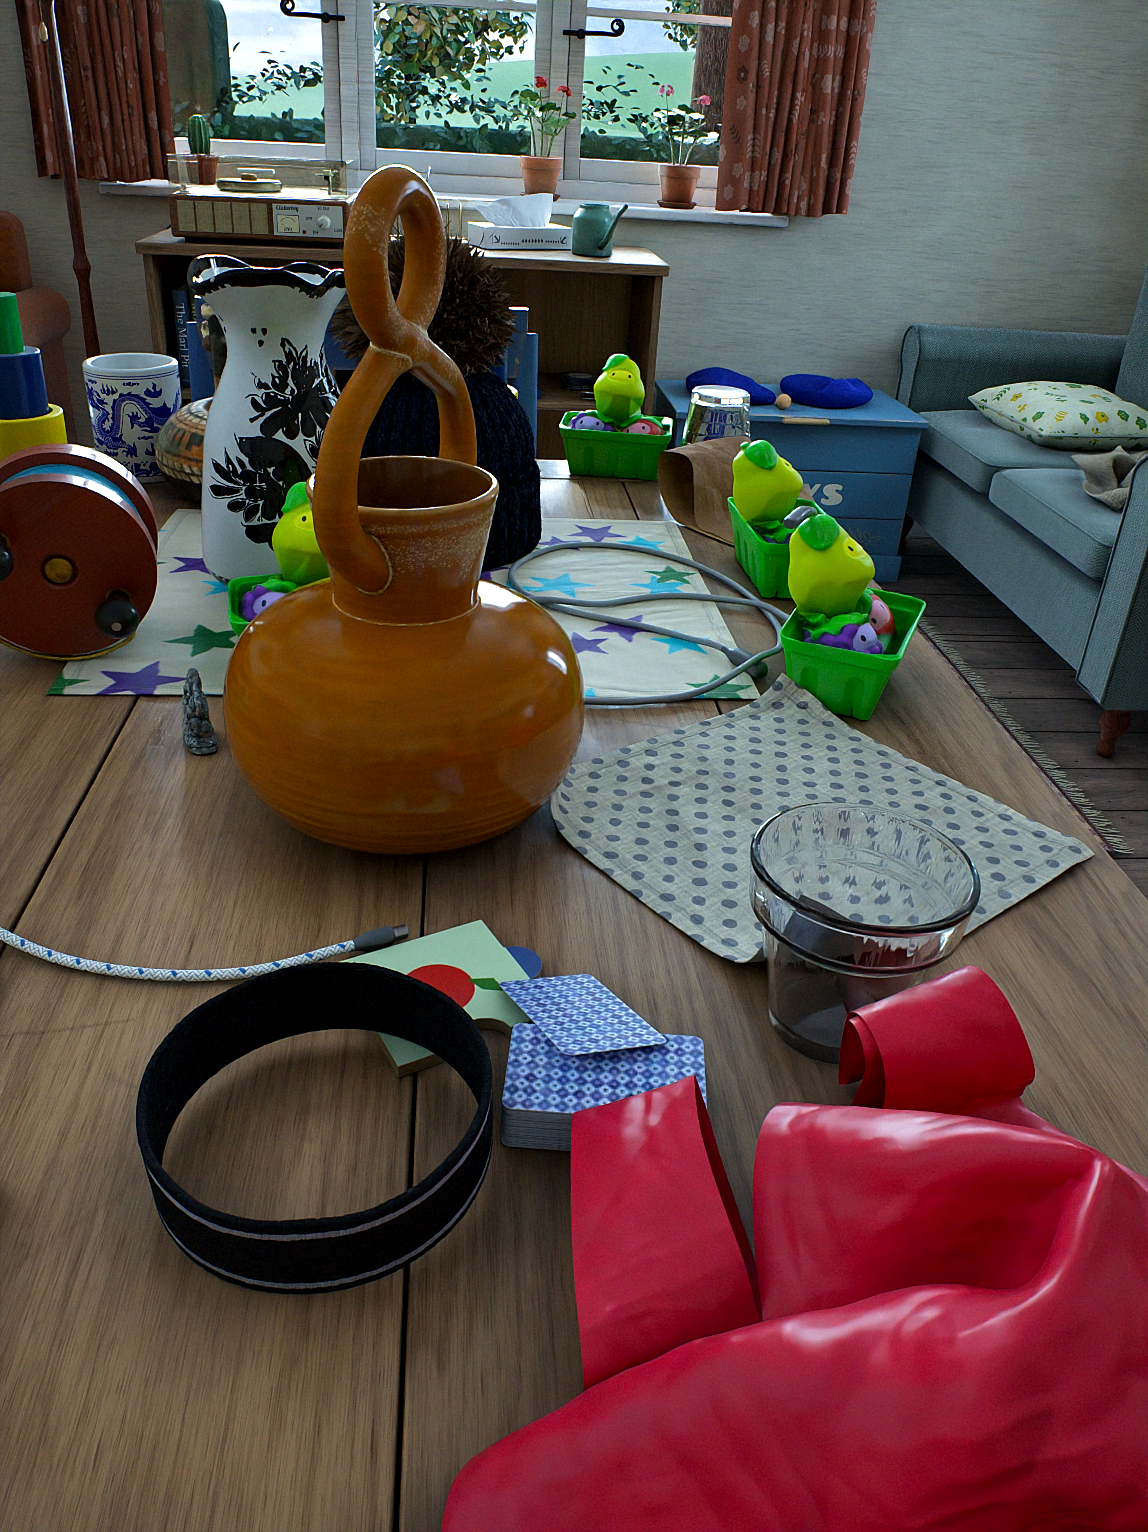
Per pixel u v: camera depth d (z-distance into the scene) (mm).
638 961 504
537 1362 339
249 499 770
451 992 470
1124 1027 483
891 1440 250
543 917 528
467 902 535
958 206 3068
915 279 3153
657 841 586
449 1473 309
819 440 2936
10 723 657
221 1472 305
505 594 578
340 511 466
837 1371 264
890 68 2888
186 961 487
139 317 3021
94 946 492
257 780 530
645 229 3029
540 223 2822
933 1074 391
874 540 3086
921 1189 310
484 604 557
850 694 712
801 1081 446
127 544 697
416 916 524
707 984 493
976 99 2941
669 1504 269
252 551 784
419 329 495
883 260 3121
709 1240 330
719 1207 337
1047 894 566
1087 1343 249
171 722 670
